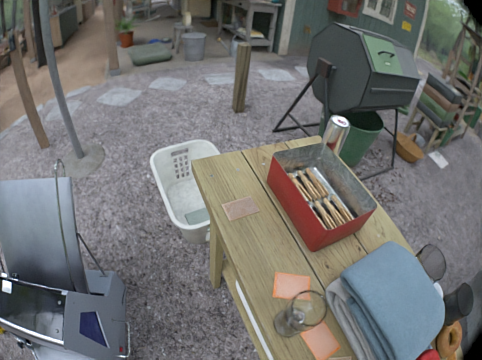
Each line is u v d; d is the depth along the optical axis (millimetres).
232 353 919
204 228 1141
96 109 2174
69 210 708
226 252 485
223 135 1974
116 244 1246
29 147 1741
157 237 1307
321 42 1364
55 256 708
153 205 1453
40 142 1682
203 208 1445
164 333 956
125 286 1066
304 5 3041
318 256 467
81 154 1610
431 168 1970
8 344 643
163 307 1045
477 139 2903
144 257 1215
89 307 643
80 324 567
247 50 1797
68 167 1571
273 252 469
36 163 1611
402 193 1683
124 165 1666
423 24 3840
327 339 347
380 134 2253
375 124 1735
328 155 581
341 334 353
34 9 2406
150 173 1631
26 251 687
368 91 1182
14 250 676
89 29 5249
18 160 1617
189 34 2861
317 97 1577
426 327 244
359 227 493
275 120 2193
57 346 441
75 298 565
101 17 6774
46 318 451
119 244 1248
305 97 2594
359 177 1765
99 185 1521
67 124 1395
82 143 1807
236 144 1906
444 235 1398
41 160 1639
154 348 898
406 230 1432
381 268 340
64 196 702
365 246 485
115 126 1983
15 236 675
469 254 1250
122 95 2365
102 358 617
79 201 1413
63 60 3386
